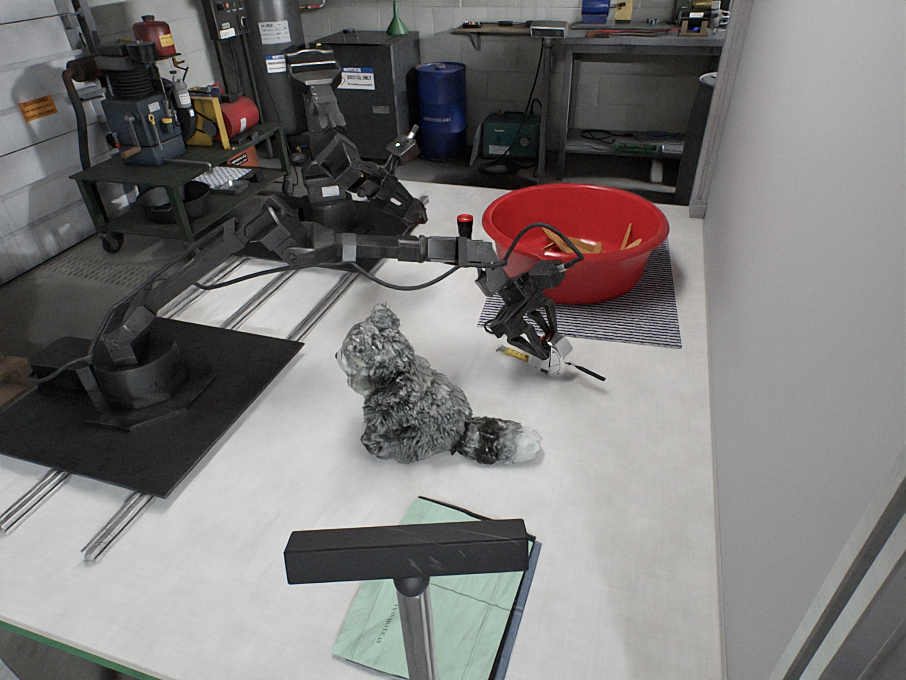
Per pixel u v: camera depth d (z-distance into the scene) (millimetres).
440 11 4187
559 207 1432
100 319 2703
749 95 1136
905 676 279
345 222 1457
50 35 3037
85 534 794
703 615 681
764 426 637
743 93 1223
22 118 2956
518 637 665
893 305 378
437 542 408
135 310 889
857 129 500
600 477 852
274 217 841
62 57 3112
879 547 272
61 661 1436
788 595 482
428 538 412
